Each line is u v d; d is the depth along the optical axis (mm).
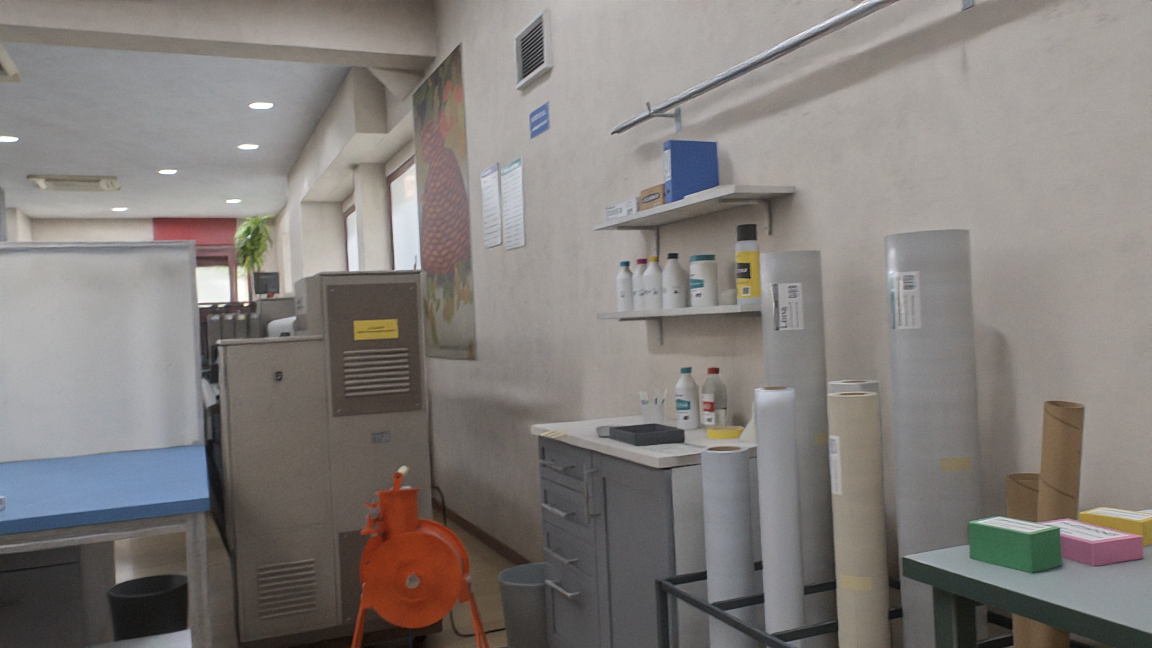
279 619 3223
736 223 2686
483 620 3840
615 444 2516
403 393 3406
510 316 4615
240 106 8146
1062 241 1693
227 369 3170
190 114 8357
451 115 5415
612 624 2604
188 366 3262
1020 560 1175
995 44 1812
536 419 4331
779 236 2494
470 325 5248
